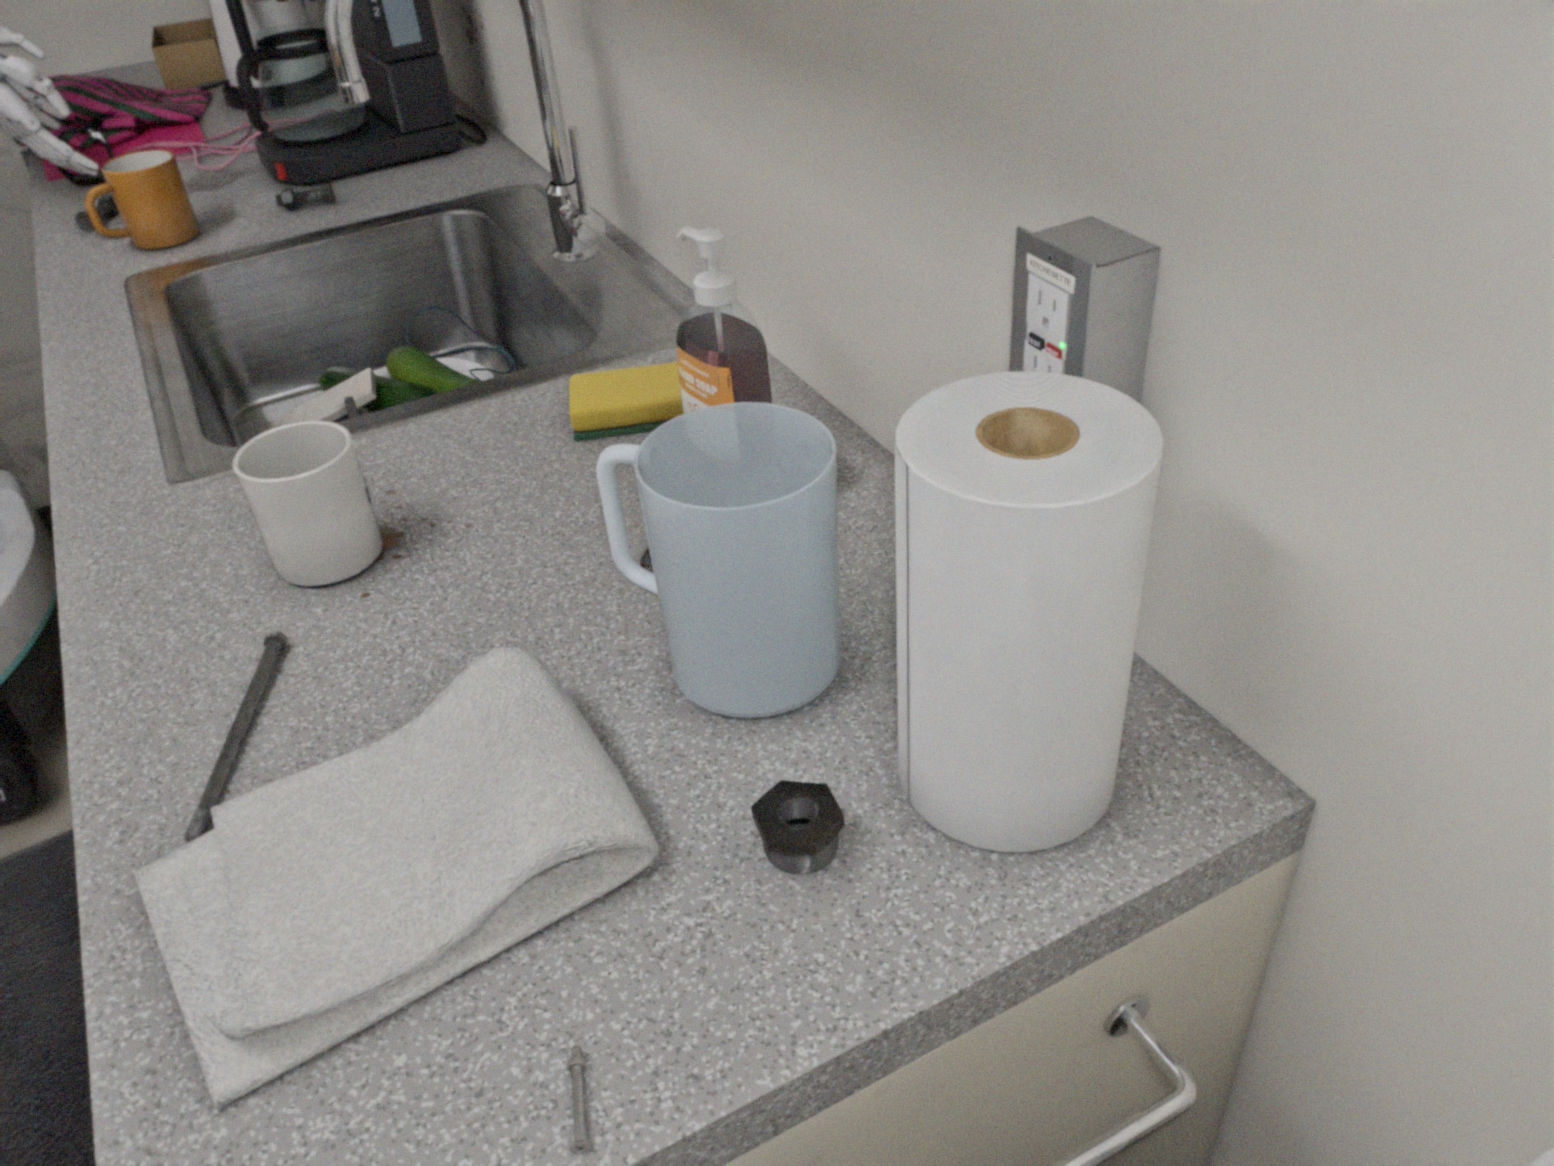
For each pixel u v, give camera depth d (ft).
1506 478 1.644
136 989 2.041
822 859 2.129
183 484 3.335
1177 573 2.341
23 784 6.327
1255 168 1.849
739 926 2.058
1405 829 2.028
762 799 2.163
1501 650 1.743
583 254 4.385
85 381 3.910
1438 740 1.902
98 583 2.999
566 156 4.217
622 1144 1.769
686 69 3.613
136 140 6.010
